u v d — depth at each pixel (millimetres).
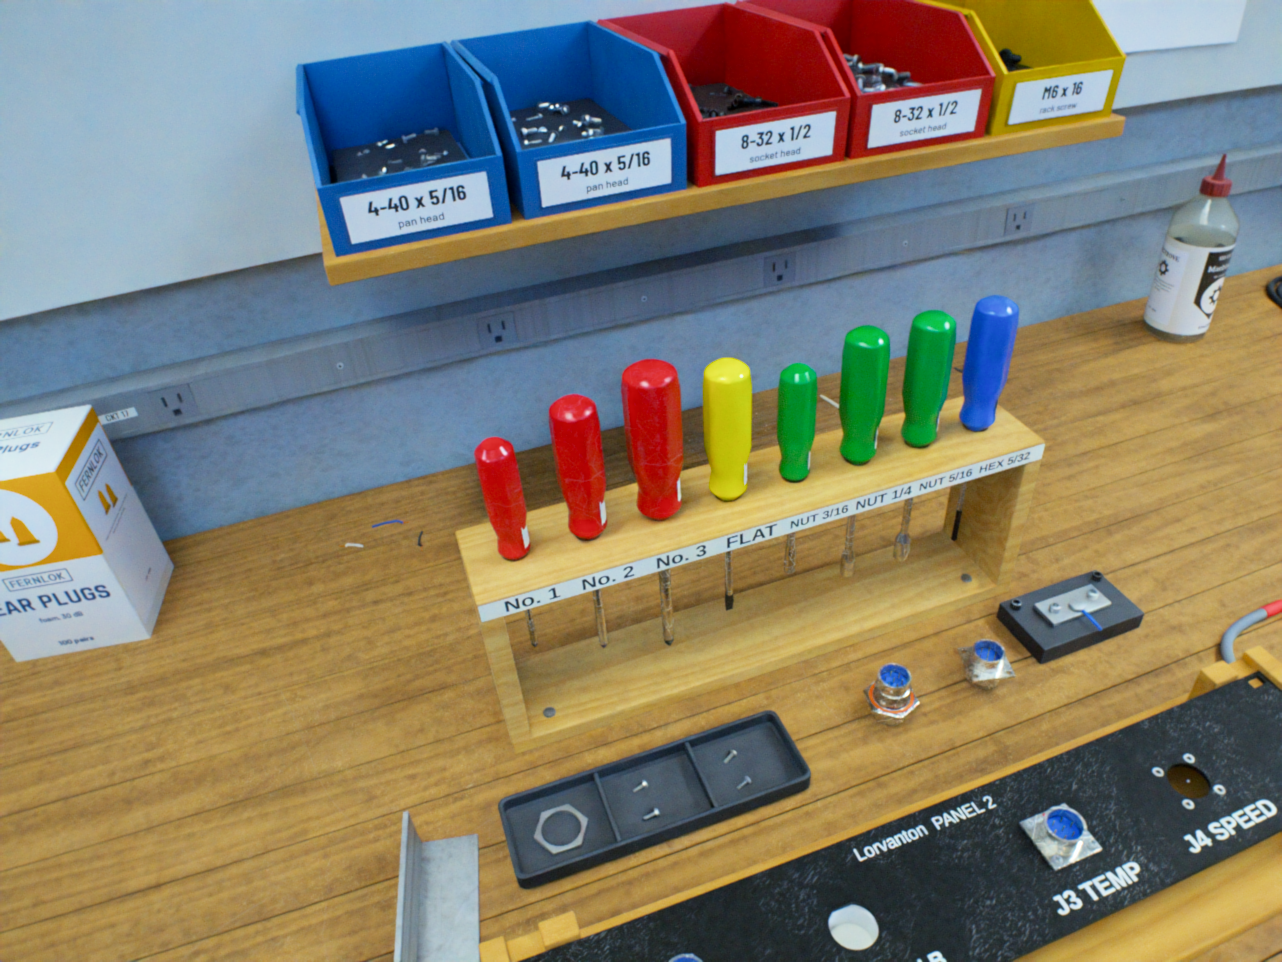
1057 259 999
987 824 474
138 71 581
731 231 843
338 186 484
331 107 627
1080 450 816
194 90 599
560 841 535
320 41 609
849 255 862
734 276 833
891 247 873
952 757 566
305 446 821
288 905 515
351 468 850
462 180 504
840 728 591
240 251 670
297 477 836
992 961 417
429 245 516
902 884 451
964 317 1001
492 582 520
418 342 765
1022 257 980
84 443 649
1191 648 621
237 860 542
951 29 604
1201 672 541
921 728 586
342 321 767
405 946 464
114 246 637
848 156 586
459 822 554
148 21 567
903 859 462
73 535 633
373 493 840
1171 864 447
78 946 500
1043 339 984
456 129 663
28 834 563
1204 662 610
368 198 493
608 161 527
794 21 604
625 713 606
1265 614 632
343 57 613
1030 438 597
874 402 550
